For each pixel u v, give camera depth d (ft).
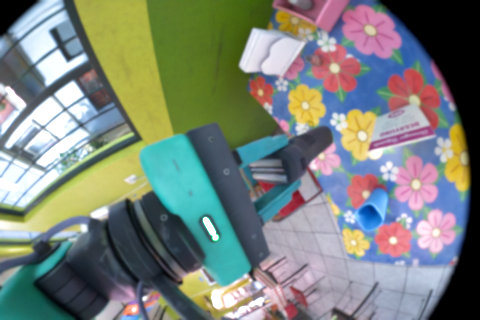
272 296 5.709
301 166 0.376
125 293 0.188
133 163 2.569
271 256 10.606
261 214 0.362
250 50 0.684
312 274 5.583
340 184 1.003
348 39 0.244
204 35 0.841
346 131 0.741
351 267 2.980
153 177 0.216
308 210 4.715
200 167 0.244
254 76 1.279
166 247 0.204
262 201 0.407
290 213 2.153
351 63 0.372
